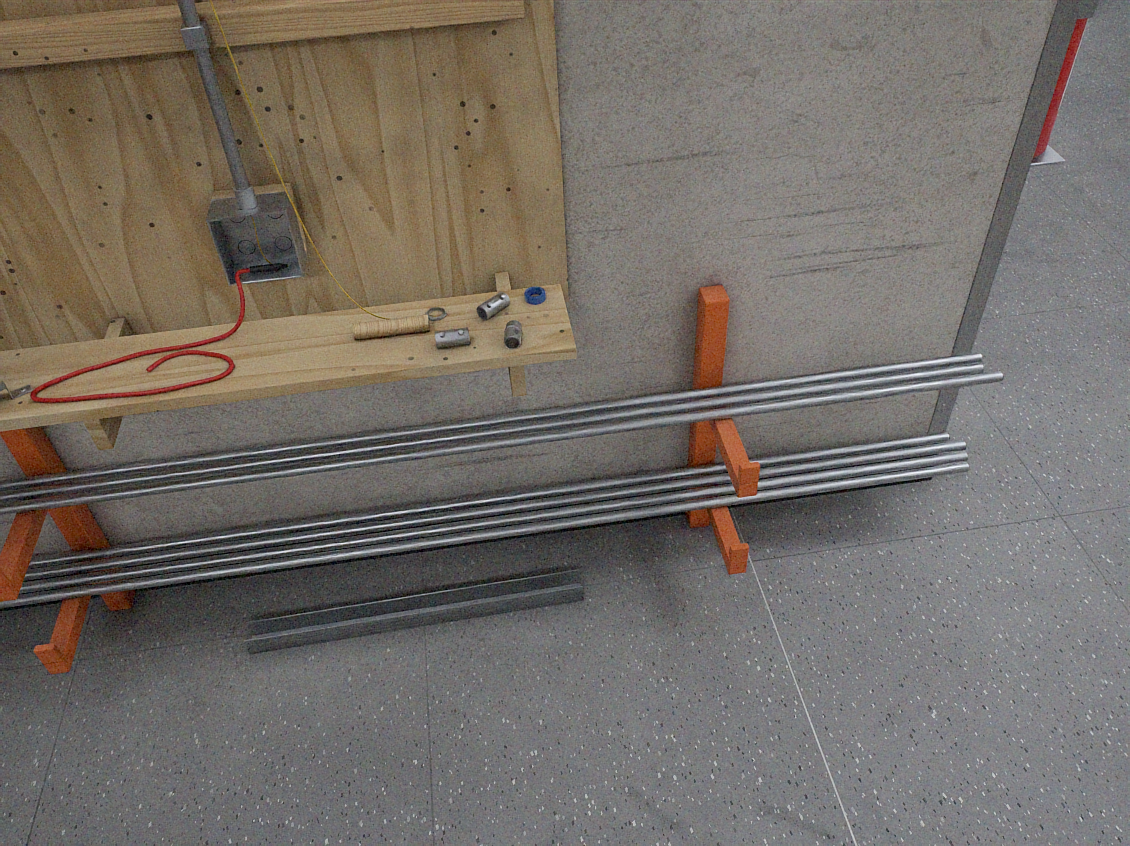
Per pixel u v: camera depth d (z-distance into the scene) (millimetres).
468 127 1251
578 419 1522
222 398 1208
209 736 1550
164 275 1332
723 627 1663
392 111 1221
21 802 1480
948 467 1668
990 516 1824
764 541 1802
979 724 1508
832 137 1355
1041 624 1640
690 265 1469
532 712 1557
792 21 1232
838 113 1331
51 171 1208
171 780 1496
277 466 1624
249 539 1613
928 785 1439
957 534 1794
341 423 1580
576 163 1323
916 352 1666
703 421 1527
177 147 1211
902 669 1587
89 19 1071
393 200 1306
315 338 1275
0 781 1507
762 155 1358
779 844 1383
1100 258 2444
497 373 1557
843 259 1505
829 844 1380
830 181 1404
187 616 1730
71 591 1547
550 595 1692
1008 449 1953
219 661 1656
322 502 1698
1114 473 1892
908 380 1568
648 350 1572
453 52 1182
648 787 1455
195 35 1067
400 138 1247
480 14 1117
